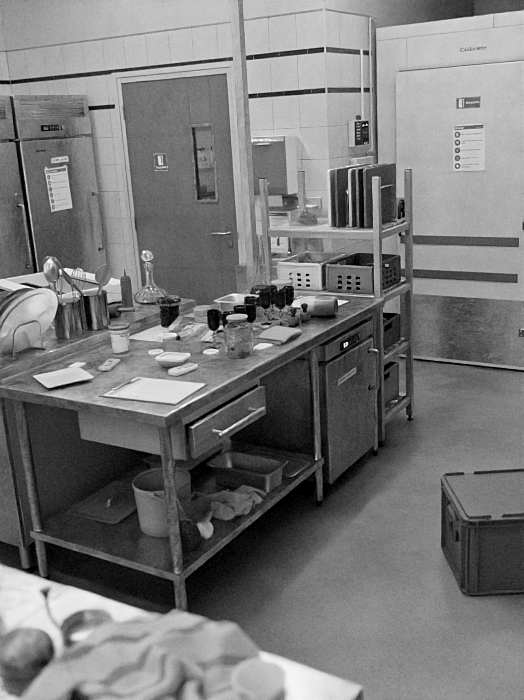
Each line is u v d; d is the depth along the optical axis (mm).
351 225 4150
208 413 3106
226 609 3010
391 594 3043
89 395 2853
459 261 5483
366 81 5469
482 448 4289
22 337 3228
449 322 5638
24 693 1315
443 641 2760
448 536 3254
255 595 3088
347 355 3801
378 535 3471
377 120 5606
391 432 4573
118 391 2861
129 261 6222
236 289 5762
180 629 1351
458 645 2735
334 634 2830
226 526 3130
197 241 5829
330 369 3660
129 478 3608
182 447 2740
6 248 5391
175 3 5404
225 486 3472
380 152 5656
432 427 4610
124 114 5858
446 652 2704
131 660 1329
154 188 5904
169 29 5473
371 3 5431
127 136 5906
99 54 5839
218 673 1294
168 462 2706
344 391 3812
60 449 3360
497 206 5252
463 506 3015
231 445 3907
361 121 5348
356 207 4113
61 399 2848
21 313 3124
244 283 5251
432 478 3975
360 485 3945
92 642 1360
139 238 6107
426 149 5396
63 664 1308
